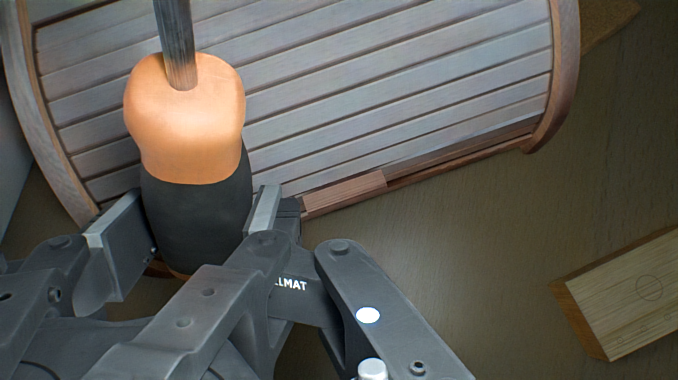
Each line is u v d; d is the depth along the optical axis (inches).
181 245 5.45
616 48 18.55
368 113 13.36
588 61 18.52
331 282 3.84
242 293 3.41
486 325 16.47
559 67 13.29
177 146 3.80
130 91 3.71
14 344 2.97
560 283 15.42
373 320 3.33
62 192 12.38
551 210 17.24
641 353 15.86
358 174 15.11
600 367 15.86
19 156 18.62
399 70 13.09
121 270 5.11
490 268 16.92
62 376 2.94
